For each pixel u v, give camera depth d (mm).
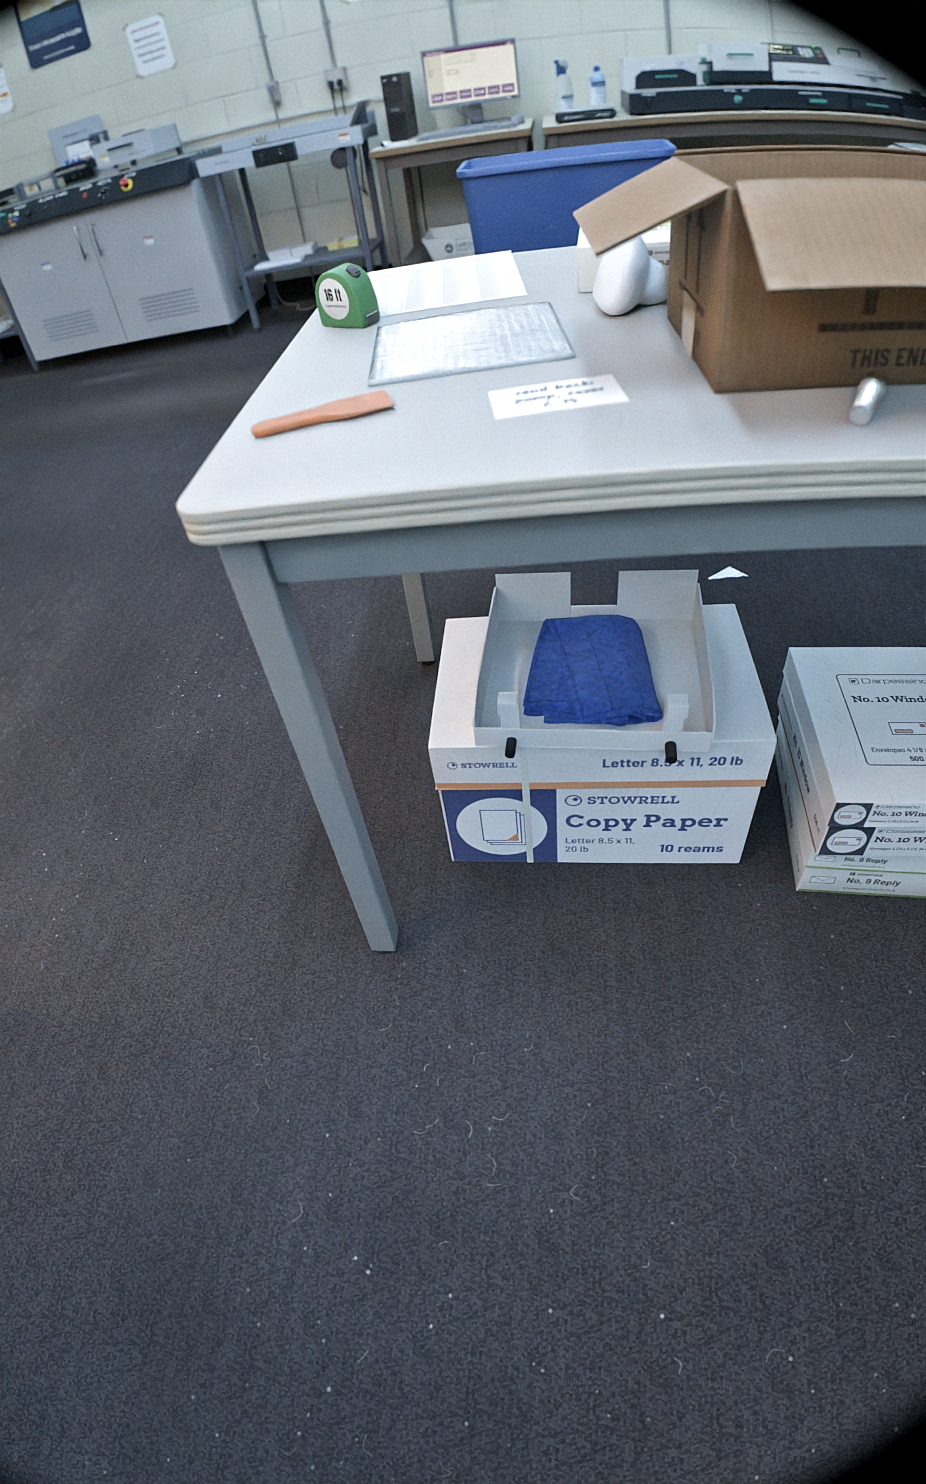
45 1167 946
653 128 2662
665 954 1026
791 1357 675
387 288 975
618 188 620
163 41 3163
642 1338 718
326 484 558
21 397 3726
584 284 817
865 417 493
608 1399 683
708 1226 783
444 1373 725
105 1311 810
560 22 2918
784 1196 788
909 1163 782
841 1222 756
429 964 1076
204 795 1398
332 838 893
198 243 3370
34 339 3828
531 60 3066
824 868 1003
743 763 948
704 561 1665
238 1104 975
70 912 1251
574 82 3107
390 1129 922
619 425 551
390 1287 794
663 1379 686
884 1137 808
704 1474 613
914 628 1402
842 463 472
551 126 2704
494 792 1058
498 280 918
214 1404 729
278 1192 887
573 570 1721
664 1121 873
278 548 613
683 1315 726
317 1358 752
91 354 4106
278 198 3698
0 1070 1058
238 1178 906
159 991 1116
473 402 627
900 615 1435
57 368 4008
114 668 1749
